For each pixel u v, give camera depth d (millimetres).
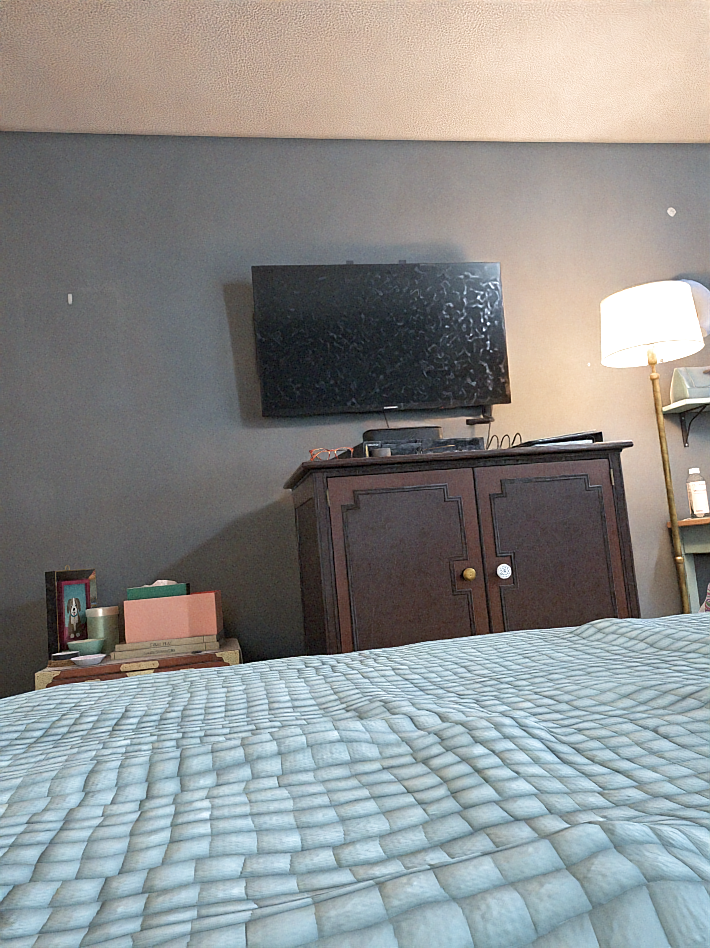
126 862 218
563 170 3316
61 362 2831
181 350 2918
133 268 2922
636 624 582
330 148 3130
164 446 2863
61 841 236
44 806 278
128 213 2944
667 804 225
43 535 2747
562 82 2901
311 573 2414
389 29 2522
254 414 2940
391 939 150
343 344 2935
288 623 2868
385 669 526
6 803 285
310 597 2480
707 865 174
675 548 2666
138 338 2893
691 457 3263
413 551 2225
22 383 2797
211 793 276
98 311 2878
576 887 160
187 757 313
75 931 181
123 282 2909
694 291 3246
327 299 2932
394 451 2445
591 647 542
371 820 236
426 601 2215
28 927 186
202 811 254
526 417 3146
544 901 157
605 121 3201
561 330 3223
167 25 2416
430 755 291
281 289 2900
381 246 3119
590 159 3347
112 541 2788
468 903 158
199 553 2839
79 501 2783
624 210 3347
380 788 266
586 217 3309
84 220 2910
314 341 2914
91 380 2843
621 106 3101
